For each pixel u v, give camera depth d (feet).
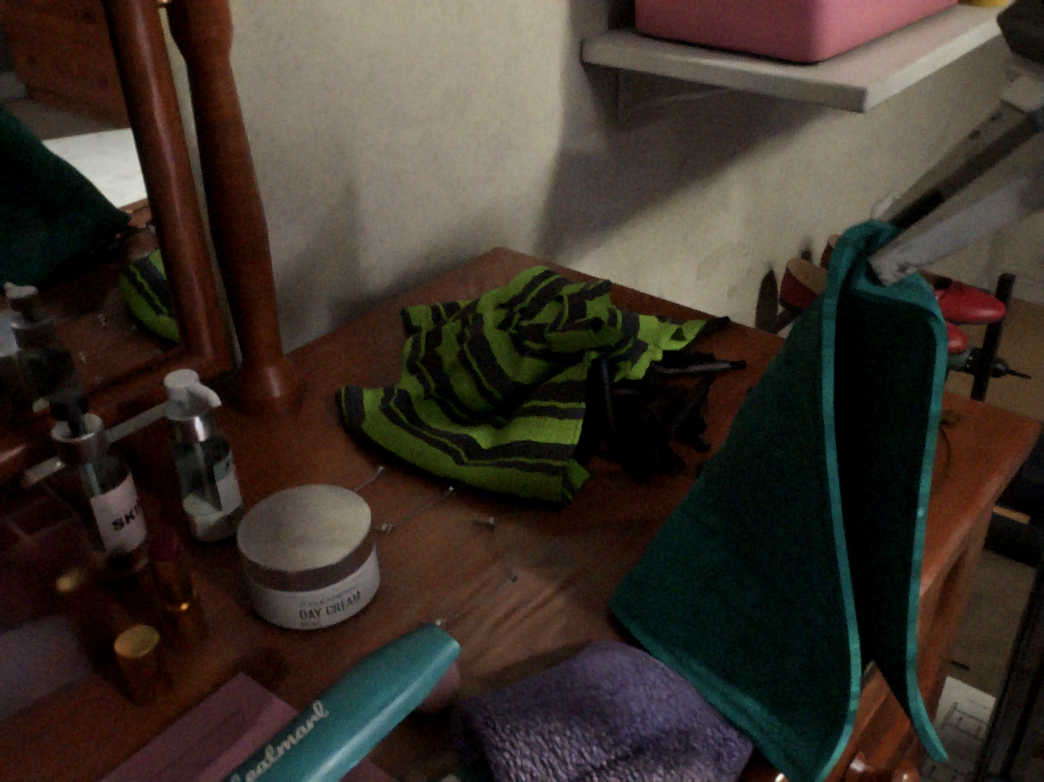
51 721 1.509
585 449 2.014
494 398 2.052
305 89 2.302
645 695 1.409
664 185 3.647
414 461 1.984
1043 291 7.401
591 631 1.635
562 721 1.344
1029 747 3.645
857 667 1.303
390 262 2.695
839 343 1.305
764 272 4.558
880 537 1.331
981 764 3.850
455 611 1.680
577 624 1.648
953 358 5.702
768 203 4.358
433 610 1.683
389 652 1.212
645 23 2.955
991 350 4.713
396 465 2.025
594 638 1.622
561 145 3.103
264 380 2.168
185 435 1.711
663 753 1.370
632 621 1.606
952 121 5.899
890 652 1.378
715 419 2.134
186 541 1.845
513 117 2.888
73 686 1.564
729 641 1.517
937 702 2.485
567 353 1.995
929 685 2.337
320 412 2.193
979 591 5.218
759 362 2.324
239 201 1.966
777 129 4.196
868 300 1.201
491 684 1.548
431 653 1.204
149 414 2.262
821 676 1.375
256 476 2.005
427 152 2.668
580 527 1.852
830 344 1.163
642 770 1.349
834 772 1.819
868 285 1.137
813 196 4.704
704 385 2.087
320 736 1.135
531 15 2.807
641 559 1.684
